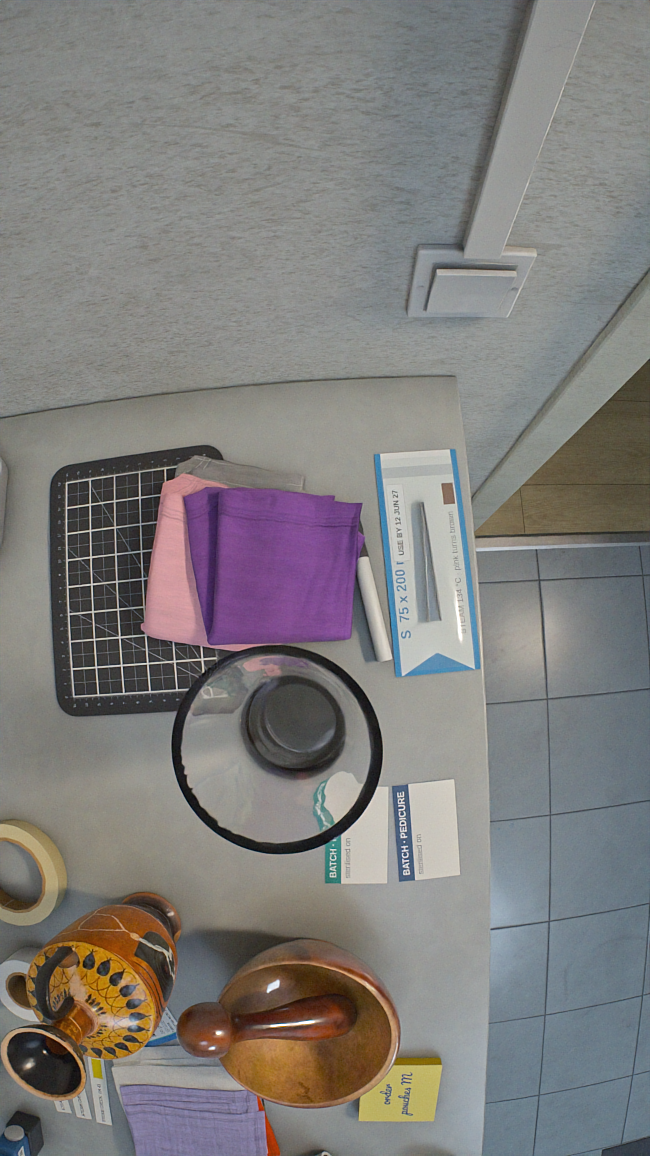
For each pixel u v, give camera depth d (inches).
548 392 21.98
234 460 20.17
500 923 52.03
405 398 20.31
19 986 17.94
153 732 19.32
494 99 8.39
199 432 20.30
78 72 7.10
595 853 52.54
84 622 19.60
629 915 51.78
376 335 17.59
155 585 18.48
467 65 7.64
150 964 13.88
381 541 19.83
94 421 20.42
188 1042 13.12
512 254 12.94
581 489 56.00
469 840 18.83
